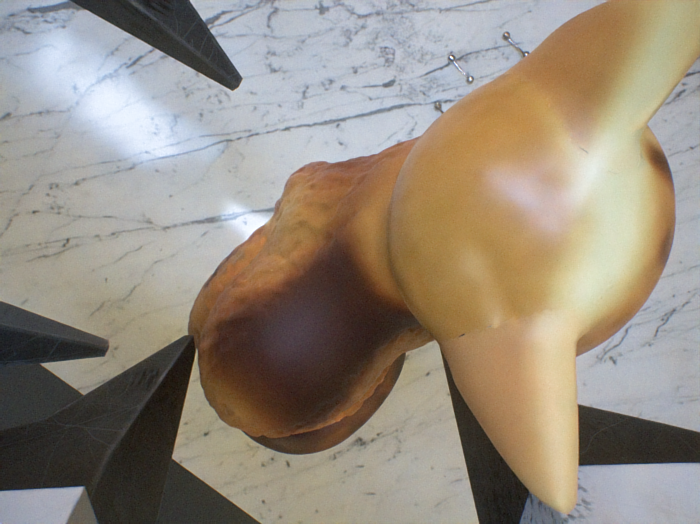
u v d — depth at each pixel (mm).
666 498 75
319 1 282
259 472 271
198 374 269
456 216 59
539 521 79
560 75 57
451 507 283
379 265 84
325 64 281
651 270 60
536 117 57
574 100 55
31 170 262
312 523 274
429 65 288
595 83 54
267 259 116
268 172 276
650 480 78
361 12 284
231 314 109
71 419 92
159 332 267
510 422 55
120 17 108
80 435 87
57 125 264
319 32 281
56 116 264
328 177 104
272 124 277
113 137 267
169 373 113
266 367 101
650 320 299
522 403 54
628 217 55
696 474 80
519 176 56
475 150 59
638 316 299
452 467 283
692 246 304
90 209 265
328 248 96
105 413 94
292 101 278
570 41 58
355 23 284
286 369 100
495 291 58
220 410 115
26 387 260
